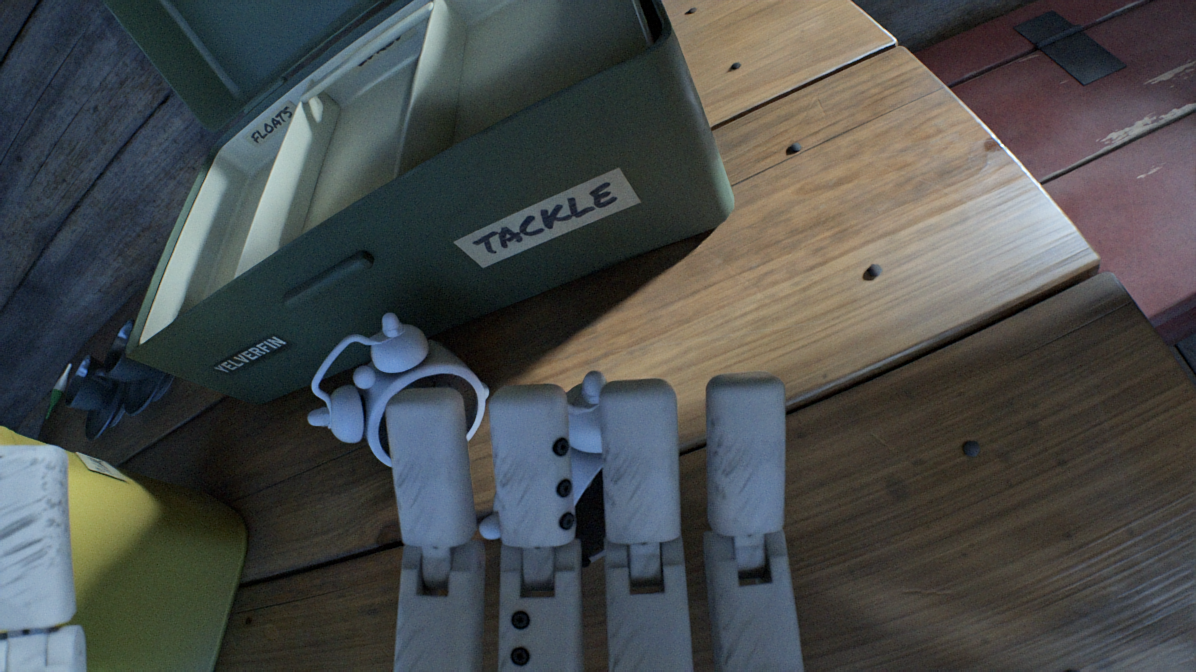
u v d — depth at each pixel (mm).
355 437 215
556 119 183
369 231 220
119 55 436
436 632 89
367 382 216
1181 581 111
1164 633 108
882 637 148
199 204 360
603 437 96
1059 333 160
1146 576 117
